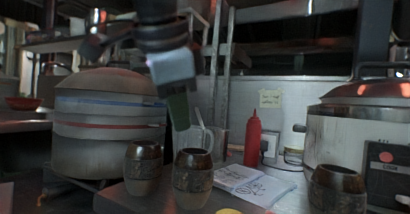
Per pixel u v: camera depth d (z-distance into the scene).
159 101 0.826
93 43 0.225
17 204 0.657
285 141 0.905
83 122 0.678
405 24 1.009
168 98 0.265
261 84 0.959
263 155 0.744
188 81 0.232
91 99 0.676
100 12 1.339
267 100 0.945
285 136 0.905
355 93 0.434
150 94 0.771
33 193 0.736
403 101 0.379
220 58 1.477
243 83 1.001
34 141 1.035
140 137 0.754
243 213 0.384
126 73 0.793
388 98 0.391
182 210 0.377
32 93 1.939
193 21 1.360
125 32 0.227
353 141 0.404
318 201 0.343
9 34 4.841
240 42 3.674
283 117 0.910
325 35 3.086
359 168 0.393
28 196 0.712
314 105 0.501
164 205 0.390
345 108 0.418
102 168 0.691
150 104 0.739
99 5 5.495
